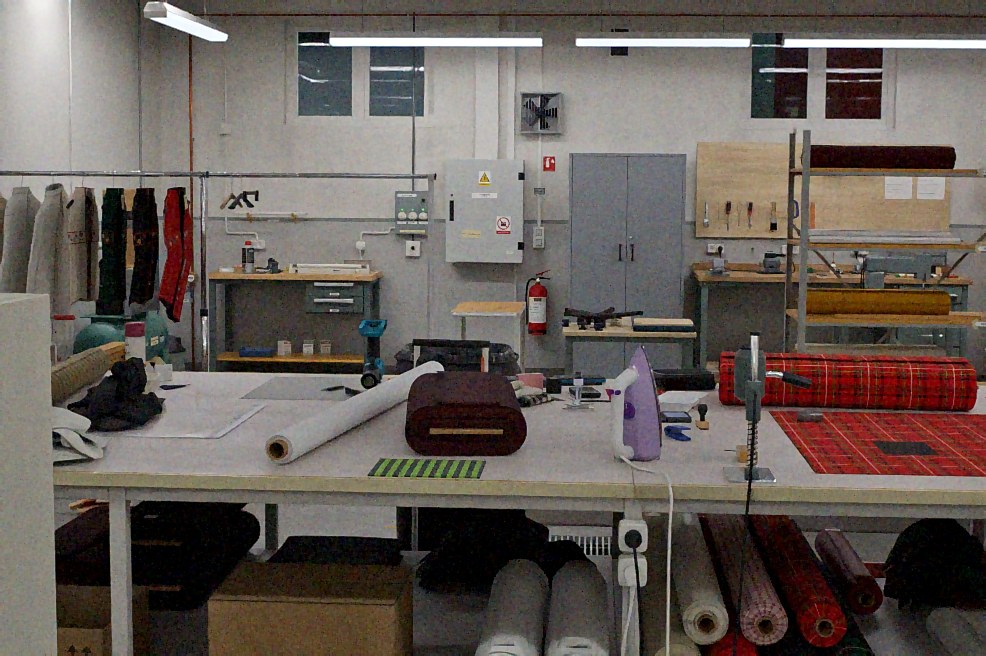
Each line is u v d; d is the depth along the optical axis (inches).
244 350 464.64
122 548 139.43
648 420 145.41
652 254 452.10
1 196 284.66
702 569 160.13
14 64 355.62
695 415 174.64
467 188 464.08
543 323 468.87
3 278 273.56
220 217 478.52
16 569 71.96
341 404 160.13
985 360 466.74
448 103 470.29
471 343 207.60
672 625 153.04
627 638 136.35
